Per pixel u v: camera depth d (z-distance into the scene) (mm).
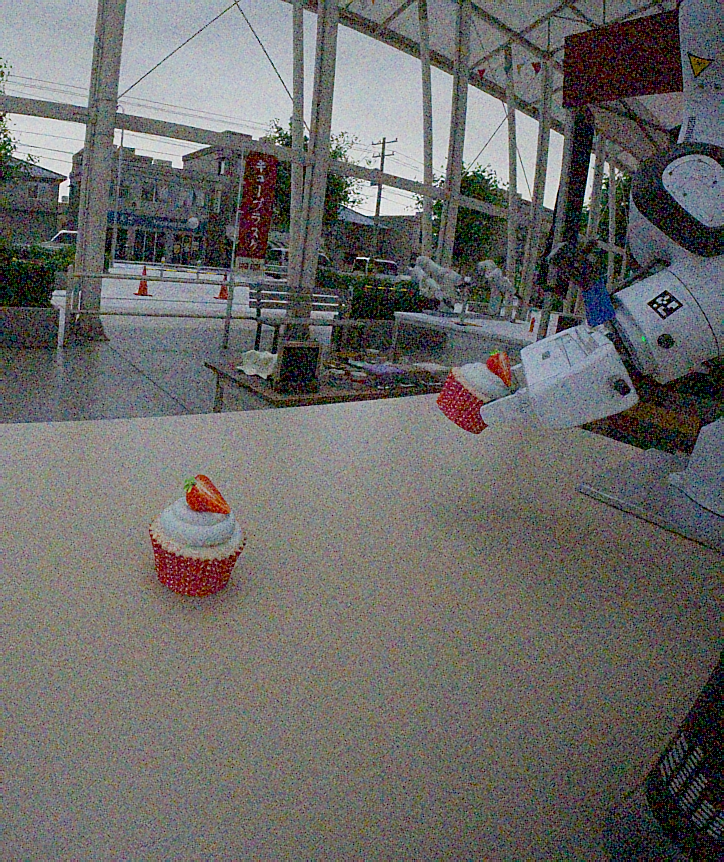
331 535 379
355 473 503
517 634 253
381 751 183
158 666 237
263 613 284
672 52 1181
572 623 257
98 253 5343
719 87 312
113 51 4965
